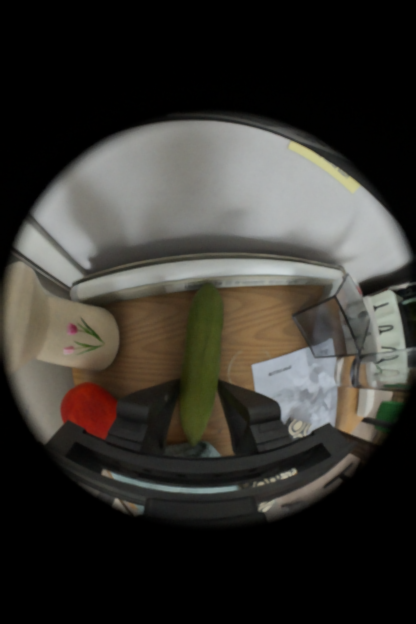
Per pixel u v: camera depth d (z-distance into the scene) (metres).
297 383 0.150
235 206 0.123
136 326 0.142
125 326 0.140
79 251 0.118
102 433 0.061
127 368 0.130
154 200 0.097
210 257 0.152
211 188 0.096
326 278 0.175
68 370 0.155
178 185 0.087
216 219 0.142
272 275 0.156
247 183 0.090
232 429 0.079
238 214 0.135
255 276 0.148
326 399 0.149
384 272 0.278
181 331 0.148
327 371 0.160
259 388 0.143
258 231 0.167
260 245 0.201
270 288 0.176
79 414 0.056
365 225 0.103
